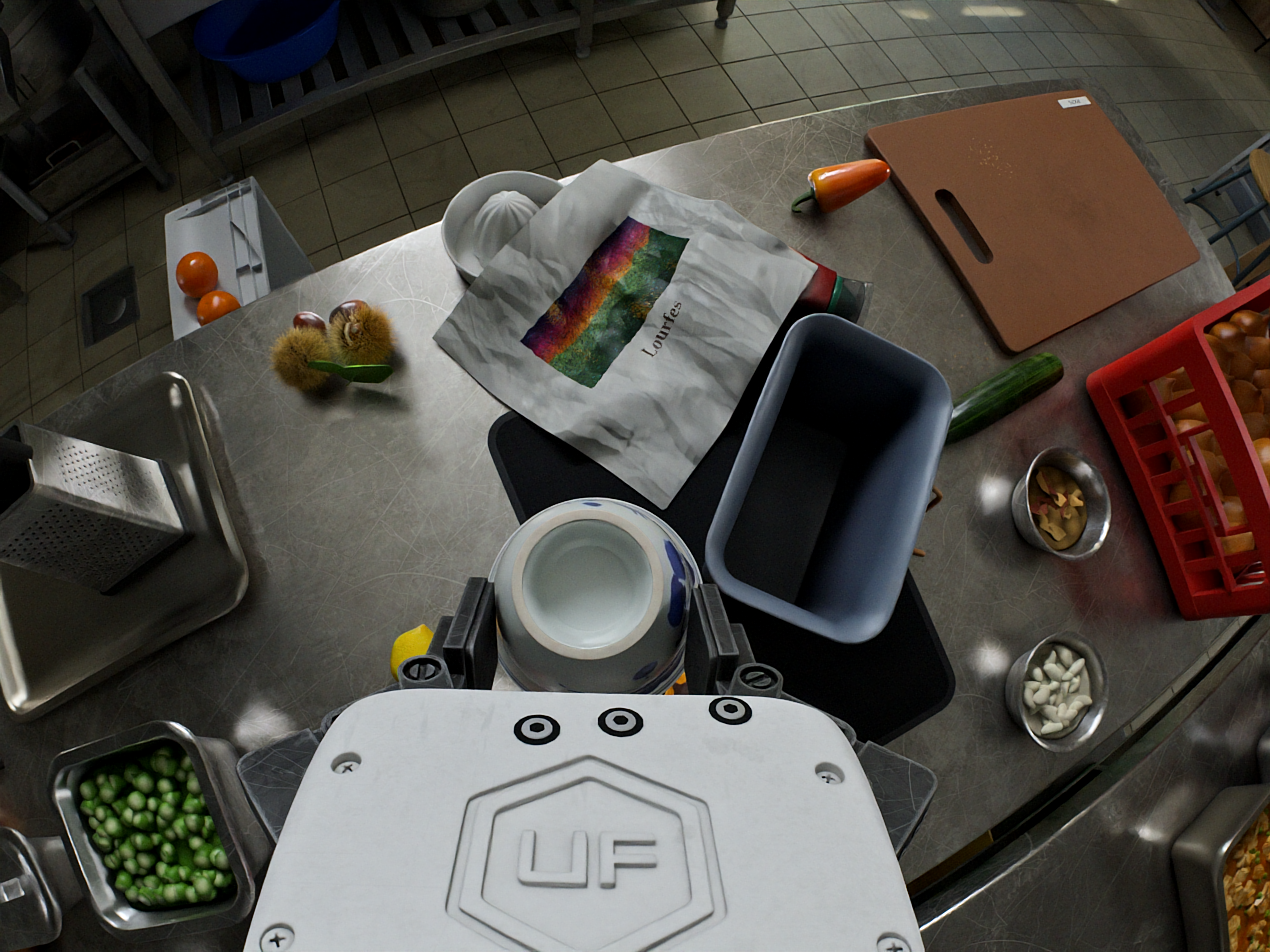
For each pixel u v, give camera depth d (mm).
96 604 487
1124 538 589
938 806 523
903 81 1759
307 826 87
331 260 1479
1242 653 591
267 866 465
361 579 519
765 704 121
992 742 538
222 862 383
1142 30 2075
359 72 1413
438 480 540
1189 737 555
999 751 537
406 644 475
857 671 535
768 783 102
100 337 1415
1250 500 445
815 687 530
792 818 95
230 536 494
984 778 531
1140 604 577
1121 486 600
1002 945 501
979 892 511
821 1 1807
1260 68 2284
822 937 74
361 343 512
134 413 514
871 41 1789
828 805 98
